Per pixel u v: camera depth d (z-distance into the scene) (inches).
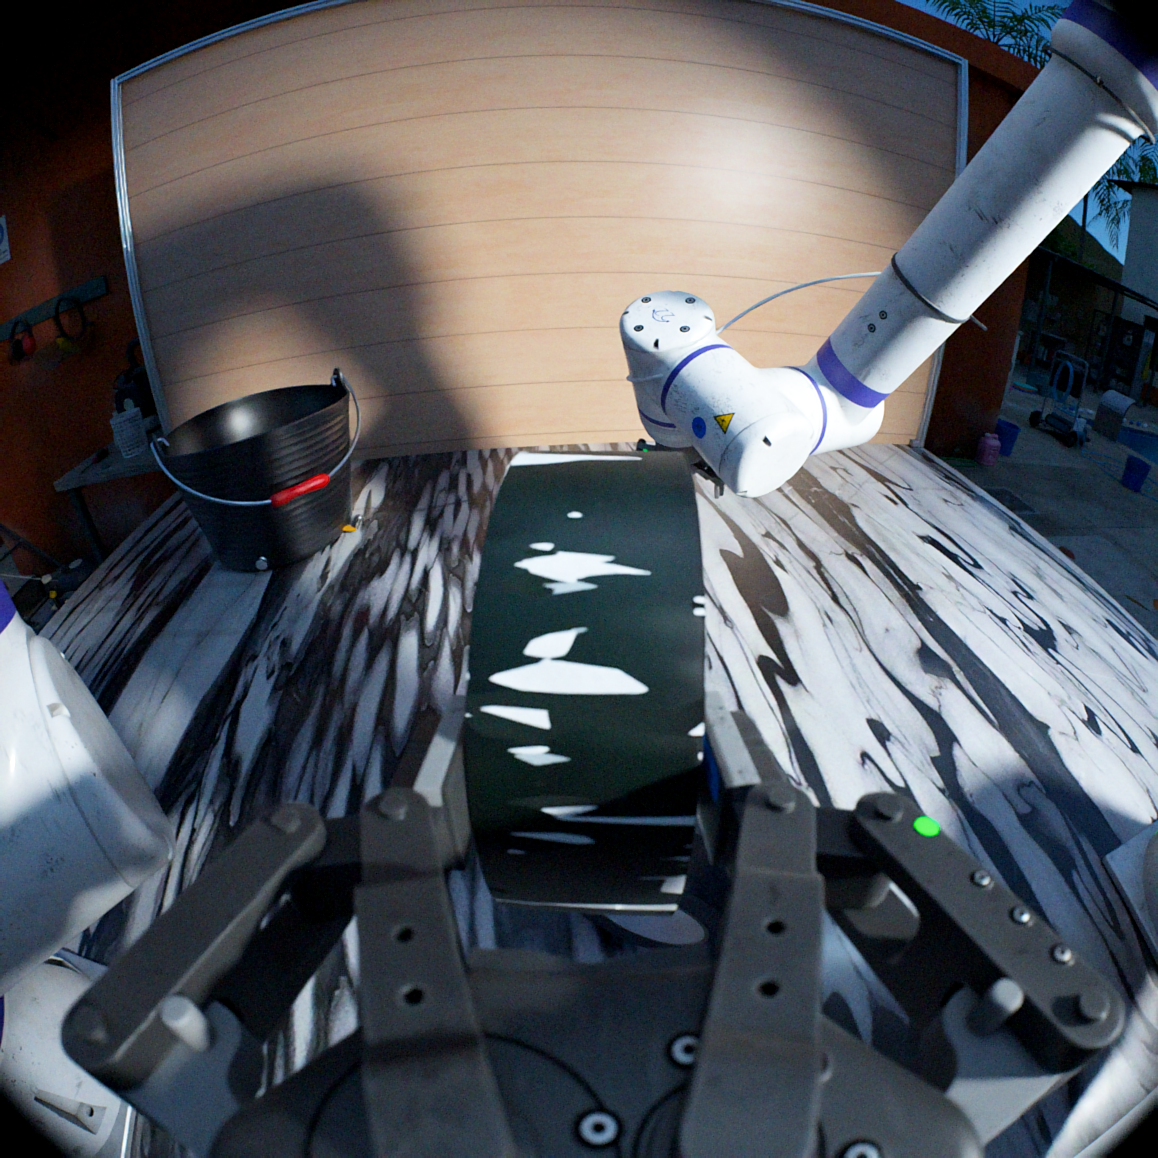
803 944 1.98
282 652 24.01
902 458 44.82
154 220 29.36
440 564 30.37
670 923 12.94
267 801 17.03
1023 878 13.06
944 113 29.13
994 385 123.29
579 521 4.55
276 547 29.16
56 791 6.19
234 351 37.45
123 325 59.79
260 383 39.44
